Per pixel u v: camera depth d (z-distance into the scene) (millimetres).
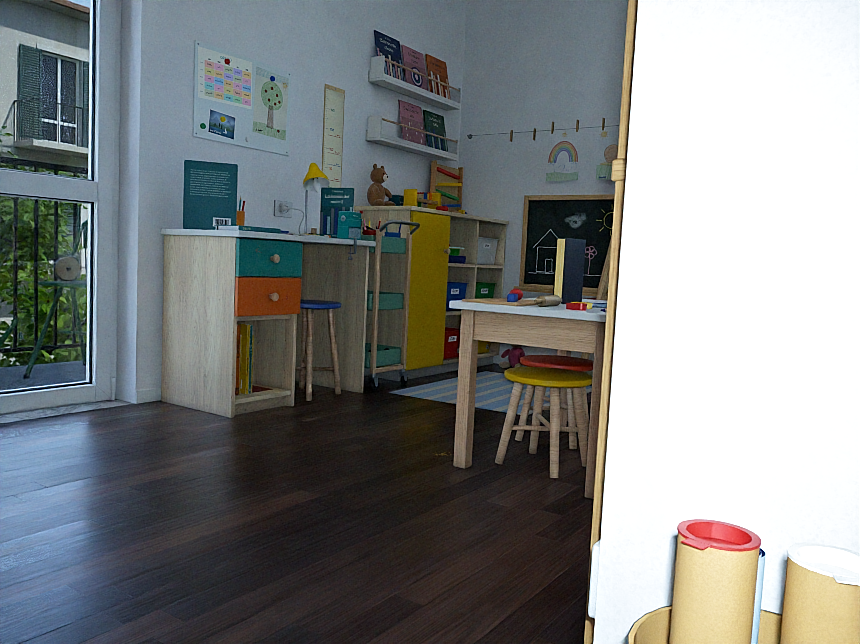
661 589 689
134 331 2931
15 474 1976
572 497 2010
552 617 1314
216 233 2764
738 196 636
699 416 663
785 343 620
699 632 483
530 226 4495
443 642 1209
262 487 1967
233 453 2287
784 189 615
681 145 662
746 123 630
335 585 1400
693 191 658
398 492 1981
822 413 606
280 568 1464
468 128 4734
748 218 632
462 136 4763
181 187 3041
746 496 642
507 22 4542
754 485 638
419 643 1202
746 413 640
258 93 3327
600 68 4212
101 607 1271
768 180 622
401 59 4144
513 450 2492
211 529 1652
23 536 1562
